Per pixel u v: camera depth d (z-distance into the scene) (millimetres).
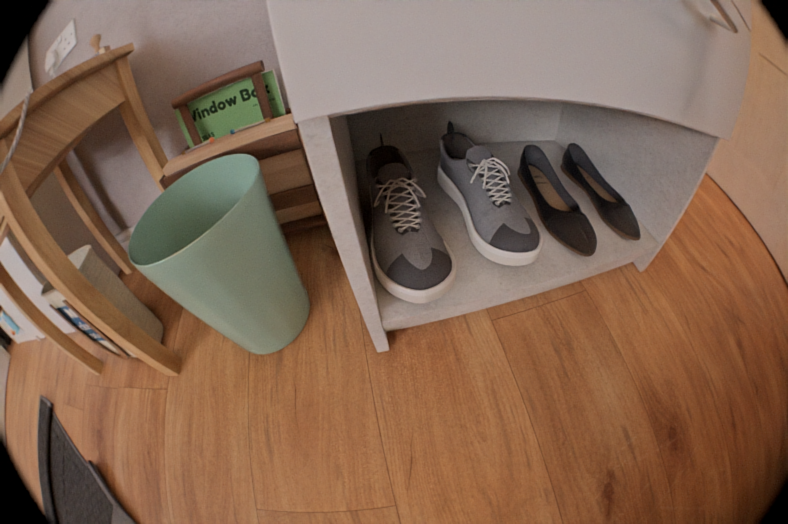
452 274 319
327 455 290
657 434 237
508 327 396
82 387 288
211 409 322
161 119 374
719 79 98
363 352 387
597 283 429
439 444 296
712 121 143
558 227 378
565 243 371
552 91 128
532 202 451
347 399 342
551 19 92
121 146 362
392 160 446
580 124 506
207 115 361
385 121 520
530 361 357
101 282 246
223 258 230
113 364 349
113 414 274
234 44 331
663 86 120
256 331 327
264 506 233
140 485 197
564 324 387
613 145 429
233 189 344
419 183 501
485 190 372
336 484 264
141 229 242
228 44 326
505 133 590
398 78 113
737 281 365
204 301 244
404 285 313
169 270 194
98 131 299
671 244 473
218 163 312
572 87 126
